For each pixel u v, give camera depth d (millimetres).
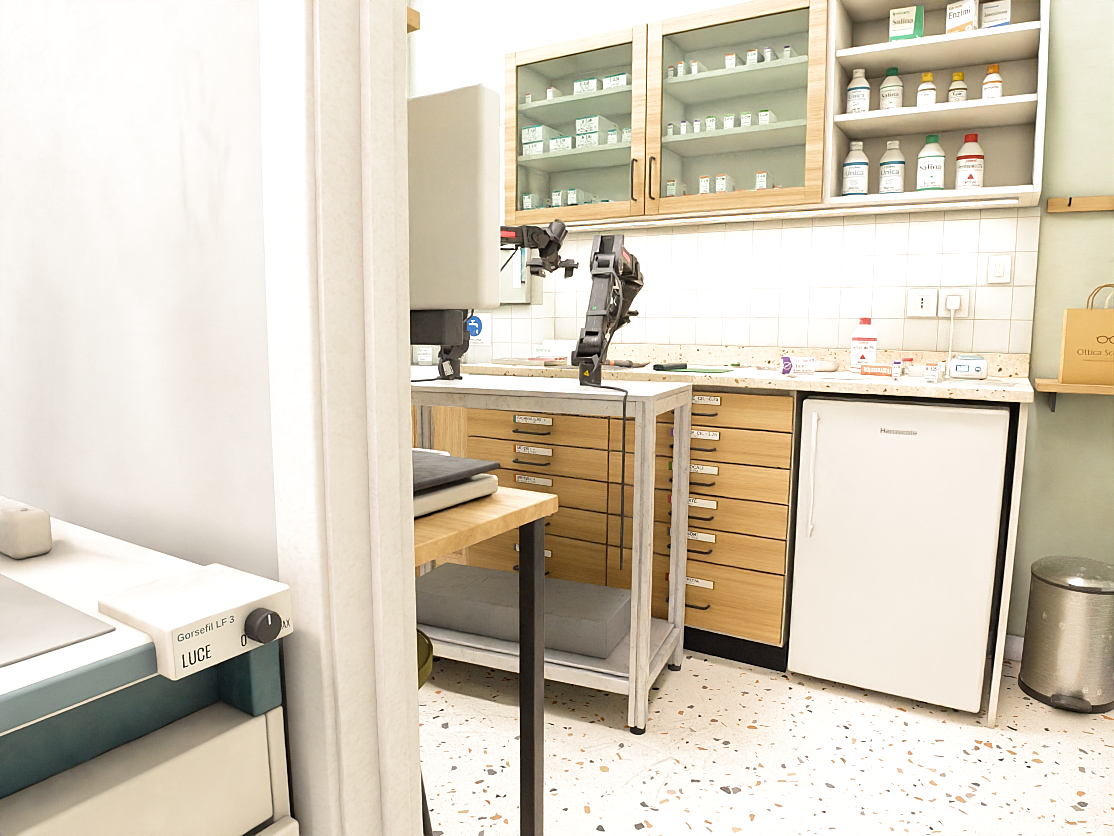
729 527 2141
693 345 2670
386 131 625
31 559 662
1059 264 2063
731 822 1499
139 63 704
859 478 1934
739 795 1589
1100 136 1973
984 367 2018
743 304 2563
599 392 1771
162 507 762
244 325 655
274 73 581
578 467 2390
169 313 717
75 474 860
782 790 1605
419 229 1092
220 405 687
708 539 2178
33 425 908
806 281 2442
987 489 1775
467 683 2101
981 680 1827
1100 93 1960
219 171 652
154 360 740
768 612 2106
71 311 824
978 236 2160
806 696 2027
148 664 500
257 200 628
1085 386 1869
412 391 1973
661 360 2740
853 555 1963
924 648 1890
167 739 577
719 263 2592
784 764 1704
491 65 3008
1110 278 2001
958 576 1830
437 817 1512
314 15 570
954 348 2229
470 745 1784
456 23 3077
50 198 826
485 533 1051
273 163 592
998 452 1753
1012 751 1735
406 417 691
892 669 1938
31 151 841
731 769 1687
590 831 1473
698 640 2308
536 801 1258
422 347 3360
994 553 1782
